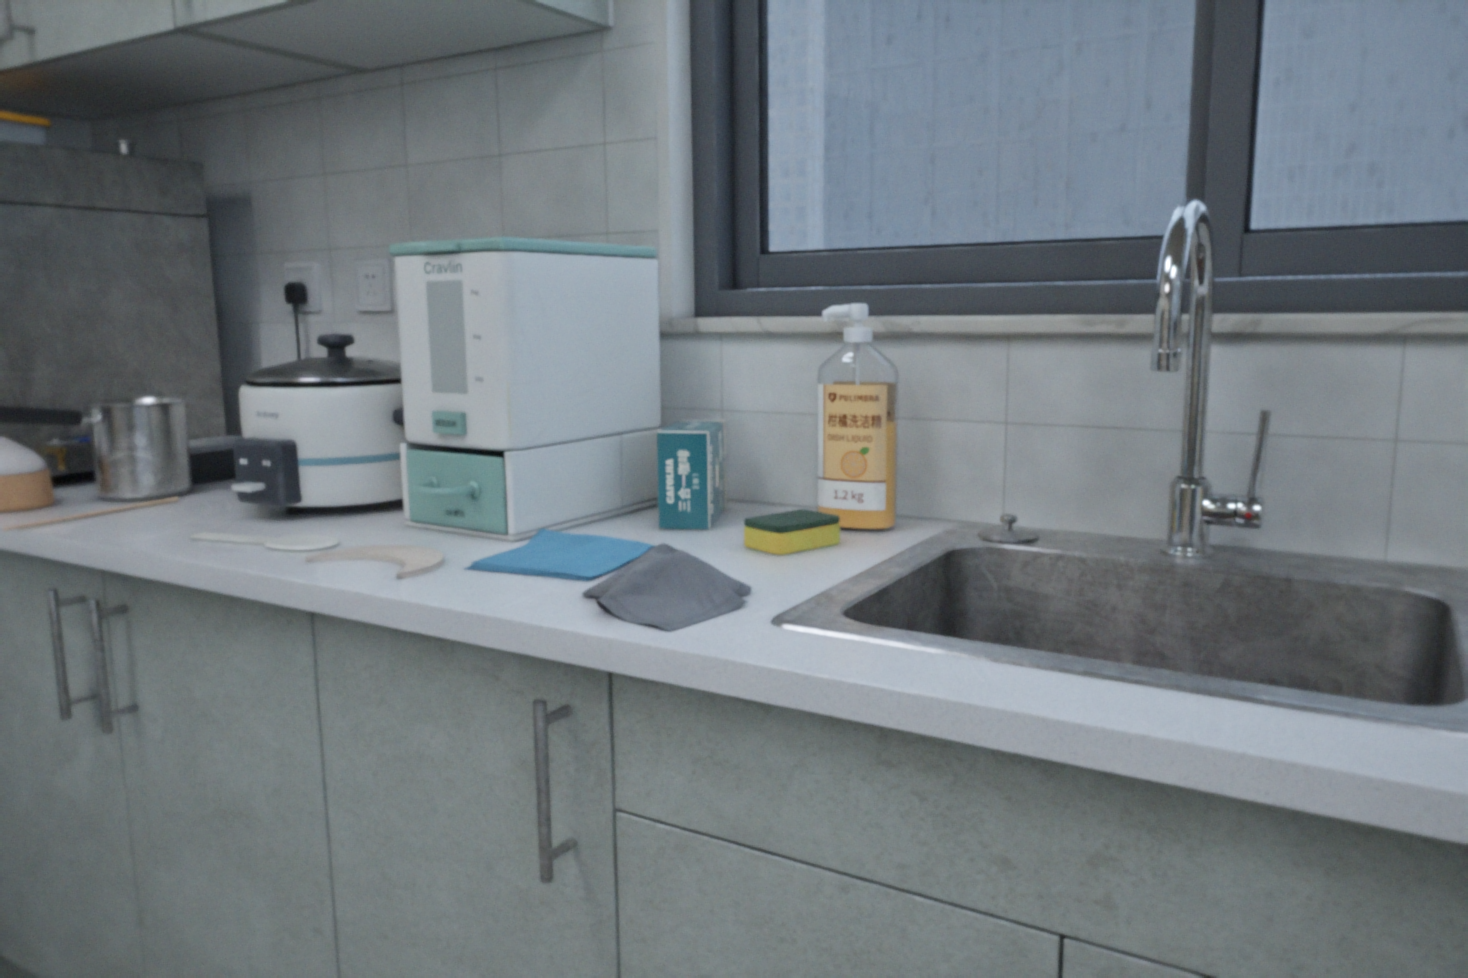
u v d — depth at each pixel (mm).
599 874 987
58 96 1930
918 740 801
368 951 1181
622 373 1396
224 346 2059
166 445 1568
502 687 1017
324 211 1863
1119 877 738
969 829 790
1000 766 771
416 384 1308
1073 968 764
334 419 1396
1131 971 743
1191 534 1127
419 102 1714
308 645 1158
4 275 1602
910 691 755
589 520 1364
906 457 1375
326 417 1393
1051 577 1177
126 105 2020
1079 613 1164
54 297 1664
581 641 905
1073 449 1266
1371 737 666
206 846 1318
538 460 1277
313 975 1241
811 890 870
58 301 1670
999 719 724
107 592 1350
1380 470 1109
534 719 941
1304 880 677
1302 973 686
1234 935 704
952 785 792
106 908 1467
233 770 1265
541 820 954
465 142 1677
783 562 1142
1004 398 1299
